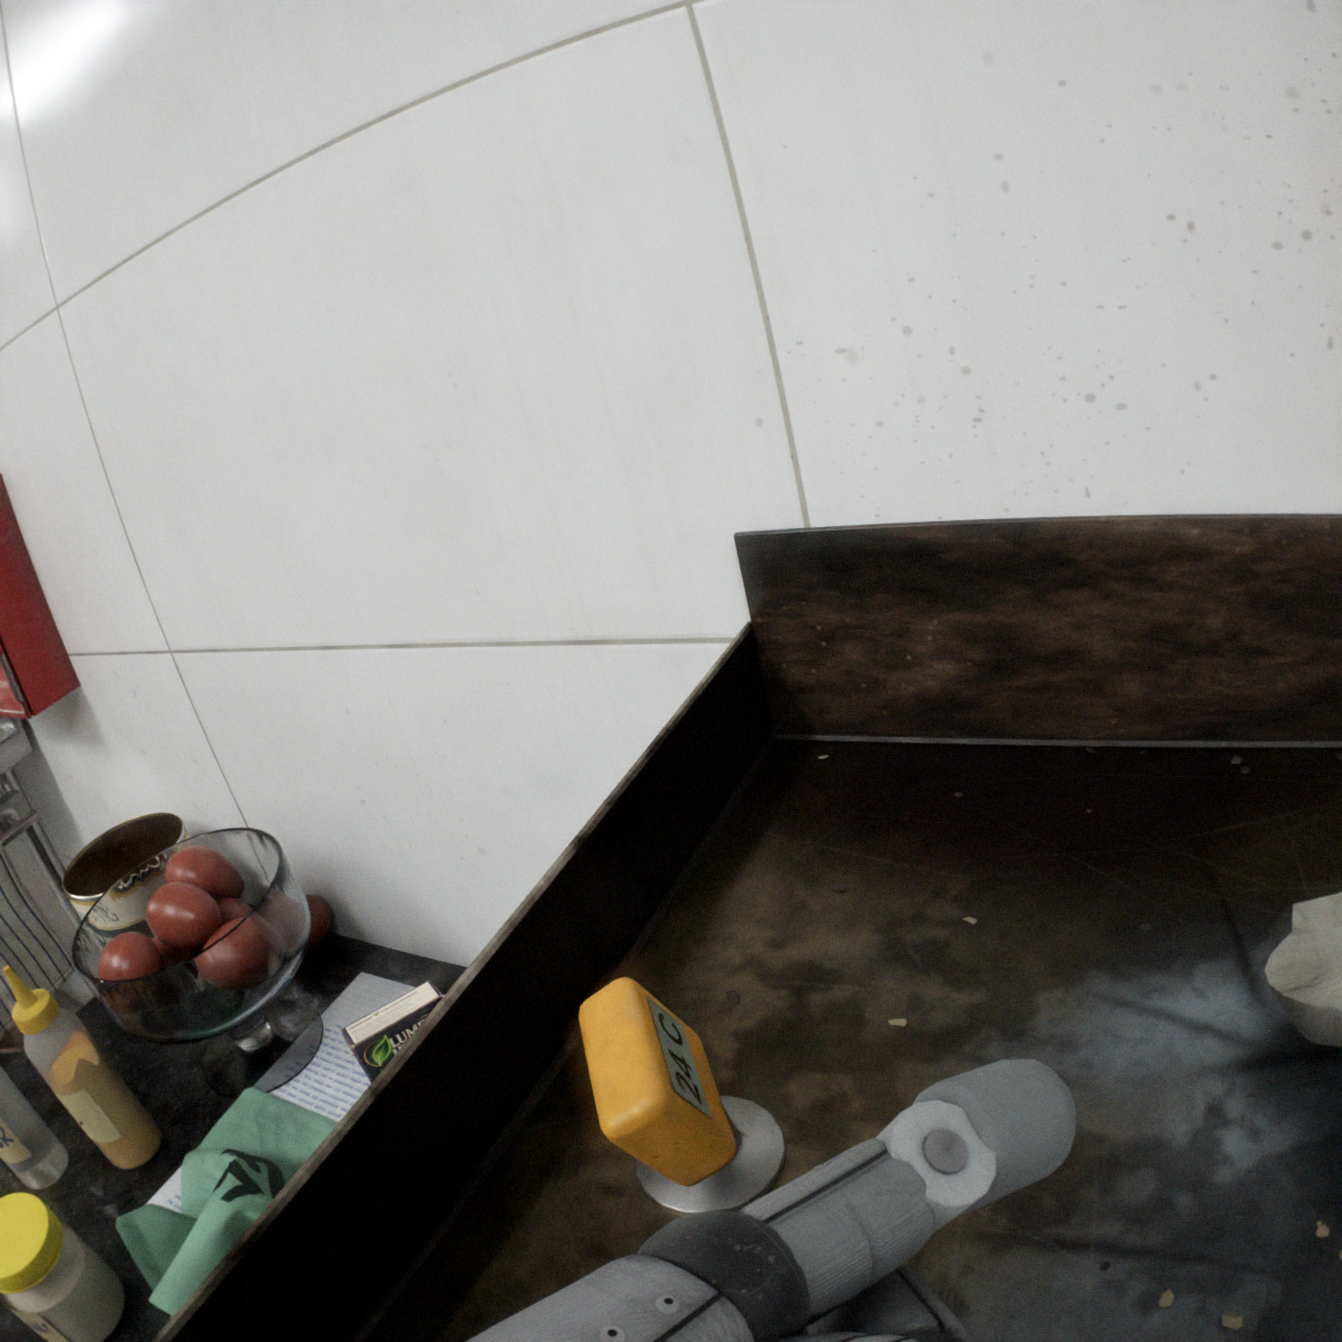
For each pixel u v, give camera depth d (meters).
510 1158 0.325
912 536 0.470
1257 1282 0.193
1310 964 0.258
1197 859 0.370
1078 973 0.337
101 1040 0.844
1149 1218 0.231
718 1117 0.274
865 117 0.391
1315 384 0.348
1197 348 0.371
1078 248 0.377
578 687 0.637
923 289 0.421
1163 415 0.394
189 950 0.755
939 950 0.374
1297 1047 0.263
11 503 0.900
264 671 0.794
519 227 0.497
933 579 0.476
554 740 0.671
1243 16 0.280
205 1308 0.207
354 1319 0.258
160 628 0.847
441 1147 0.305
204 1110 0.734
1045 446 0.430
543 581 0.609
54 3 0.549
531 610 0.624
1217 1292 0.197
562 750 0.672
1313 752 0.404
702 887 0.453
